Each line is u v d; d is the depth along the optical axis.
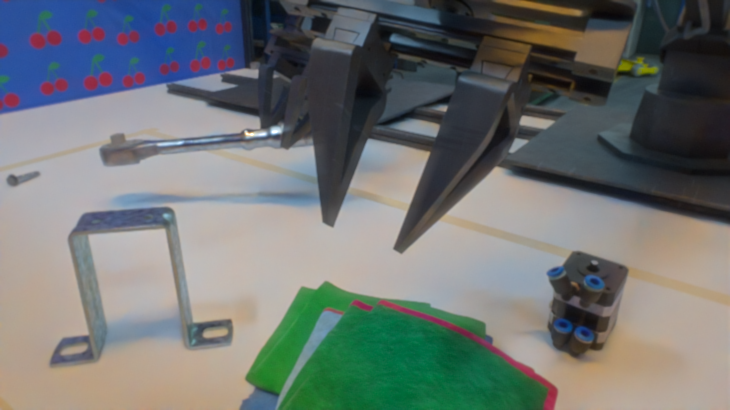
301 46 0.595
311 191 0.657
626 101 4.372
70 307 0.430
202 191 0.652
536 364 0.377
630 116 0.915
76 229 0.333
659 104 0.699
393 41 0.250
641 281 0.480
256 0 4.203
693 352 0.392
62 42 1.014
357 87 0.261
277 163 0.747
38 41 0.979
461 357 0.345
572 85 0.218
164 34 1.190
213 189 0.658
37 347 0.385
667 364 0.379
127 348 0.385
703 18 0.476
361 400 0.305
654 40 6.762
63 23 1.007
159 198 0.630
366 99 0.257
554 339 0.385
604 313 0.373
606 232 0.568
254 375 0.332
